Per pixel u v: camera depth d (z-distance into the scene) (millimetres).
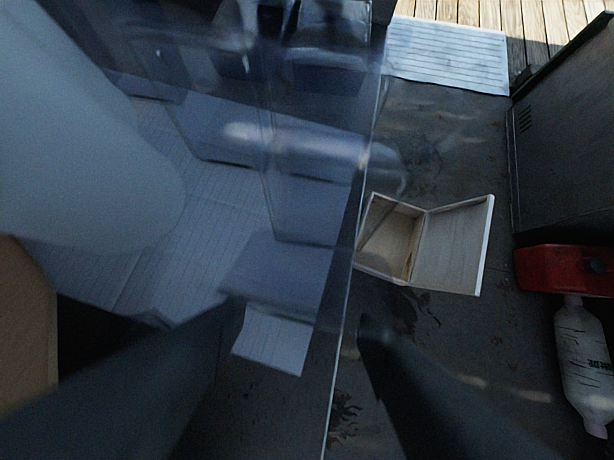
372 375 101
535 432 814
